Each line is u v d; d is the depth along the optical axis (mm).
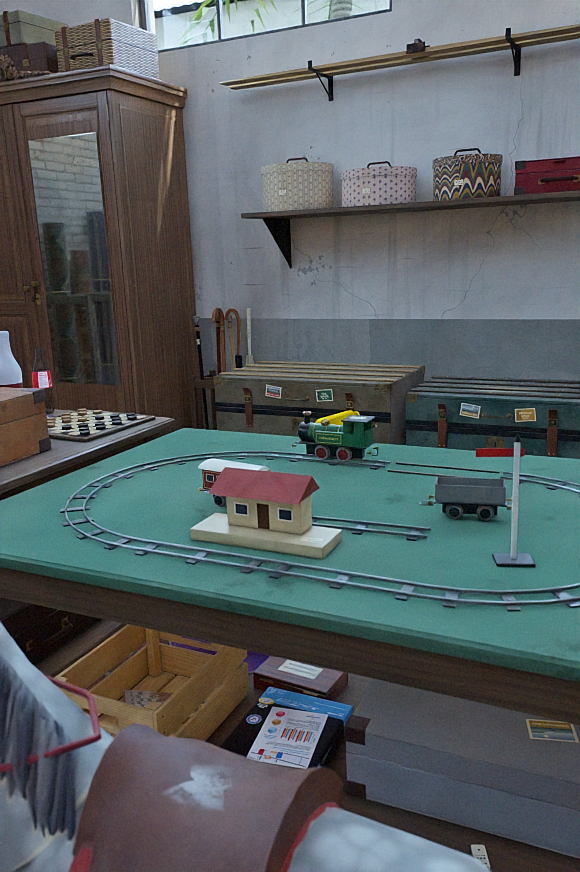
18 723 790
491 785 1349
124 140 3501
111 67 3330
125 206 3537
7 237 3847
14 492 1799
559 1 3087
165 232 3834
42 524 1468
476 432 2966
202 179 3961
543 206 3279
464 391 3016
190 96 3884
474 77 3284
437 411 3018
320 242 3756
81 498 1613
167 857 691
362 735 1433
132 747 778
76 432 2092
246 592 1140
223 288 4054
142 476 1762
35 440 1912
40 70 3707
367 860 680
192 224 4048
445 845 1351
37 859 762
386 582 1156
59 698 863
